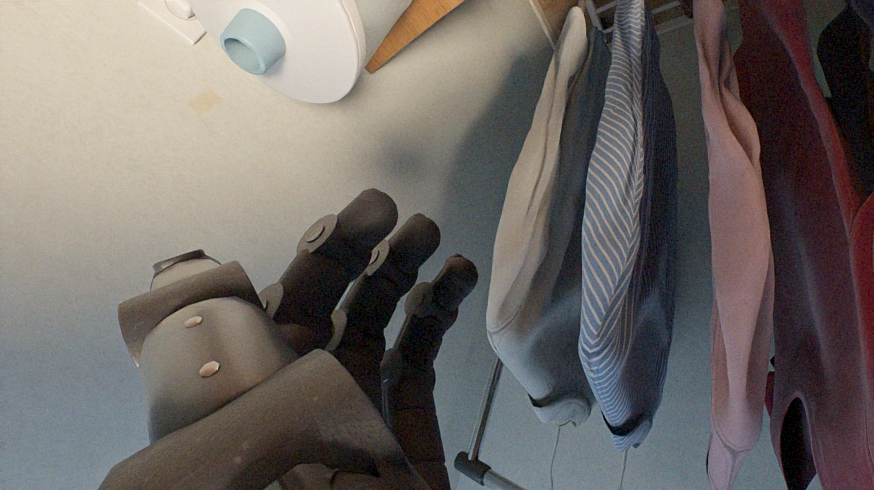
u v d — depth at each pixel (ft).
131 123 1.043
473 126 2.658
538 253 1.075
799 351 0.978
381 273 0.316
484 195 2.768
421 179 2.201
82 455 0.904
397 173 2.041
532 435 2.293
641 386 1.113
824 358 0.747
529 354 1.072
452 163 2.450
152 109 1.092
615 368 0.778
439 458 0.263
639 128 0.935
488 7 2.865
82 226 0.942
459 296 0.355
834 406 0.624
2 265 0.765
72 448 0.884
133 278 1.064
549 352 1.202
